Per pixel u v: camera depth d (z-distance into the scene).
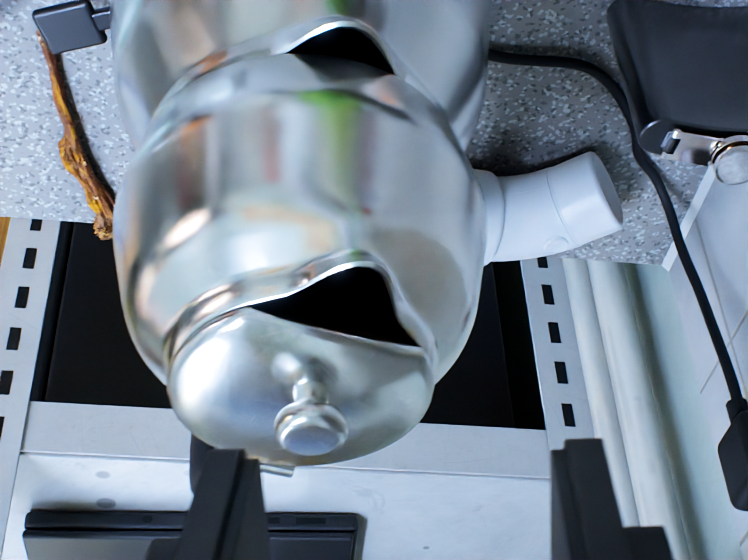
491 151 0.715
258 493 0.172
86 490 0.850
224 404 0.411
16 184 0.724
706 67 0.607
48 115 0.685
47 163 0.712
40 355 0.967
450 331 0.425
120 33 0.494
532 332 0.941
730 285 0.697
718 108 0.587
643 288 0.860
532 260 0.991
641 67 0.598
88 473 0.834
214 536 0.153
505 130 0.703
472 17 0.495
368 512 0.883
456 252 0.416
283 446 0.396
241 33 0.450
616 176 0.733
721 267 0.711
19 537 0.895
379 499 0.870
